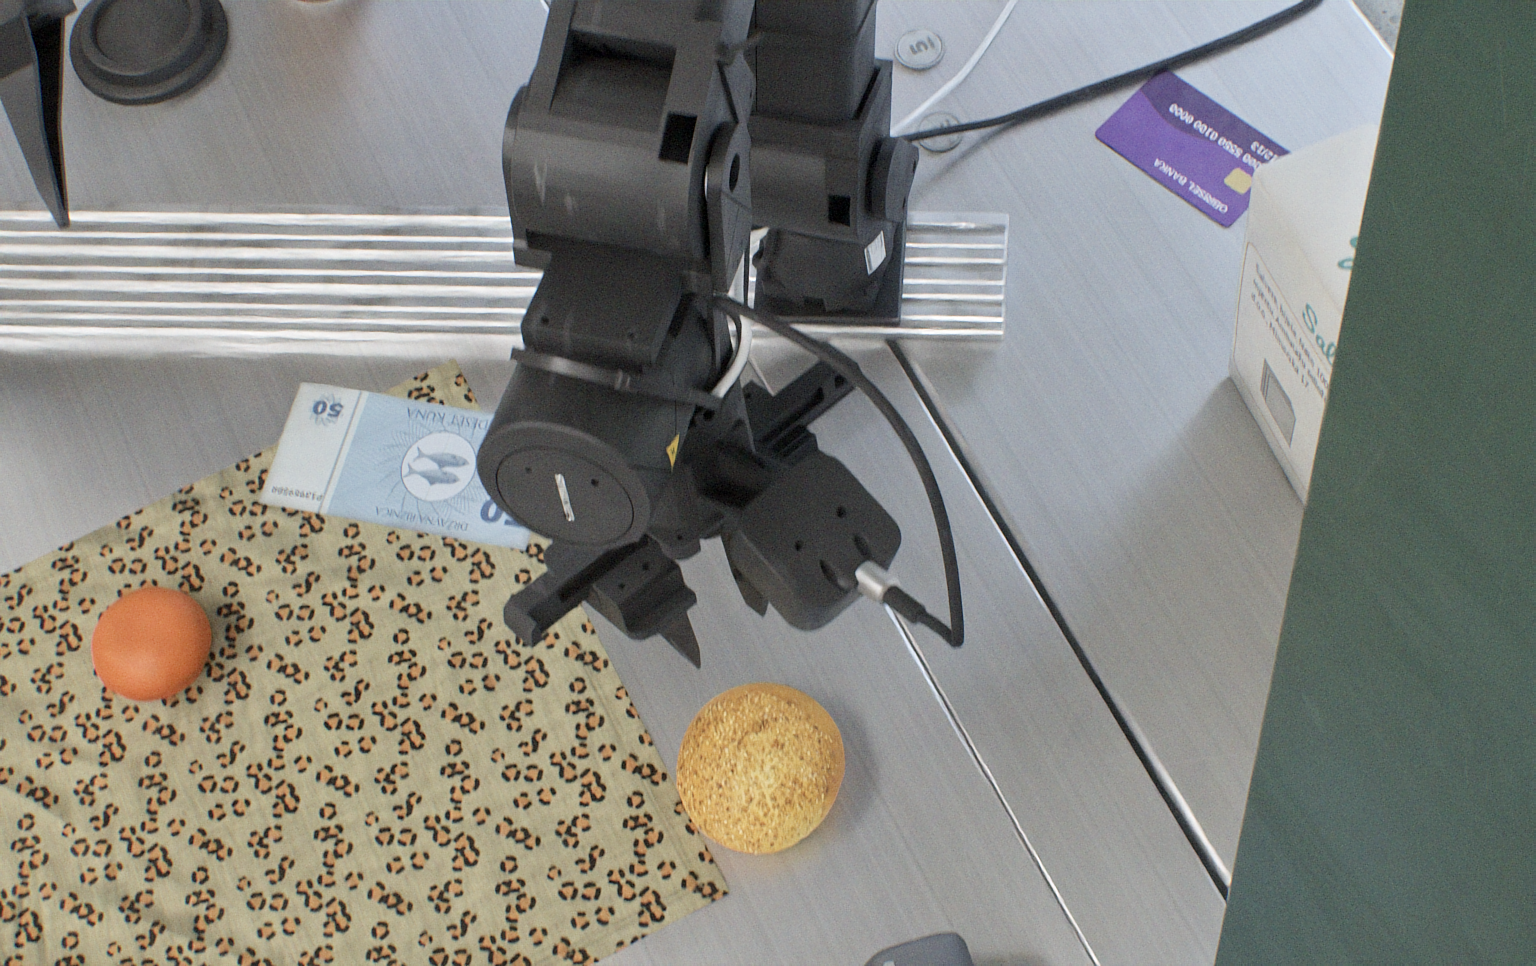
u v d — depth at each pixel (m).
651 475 0.824
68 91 1.325
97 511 1.205
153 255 1.251
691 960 1.075
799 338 0.832
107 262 1.247
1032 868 1.080
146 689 1.127
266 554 1.185
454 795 1.119
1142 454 1.167
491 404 1.212
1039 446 1.174
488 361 1.224
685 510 0.926
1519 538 0.458
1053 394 1.186
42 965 1.101
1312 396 1.072
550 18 0.814
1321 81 1.254
